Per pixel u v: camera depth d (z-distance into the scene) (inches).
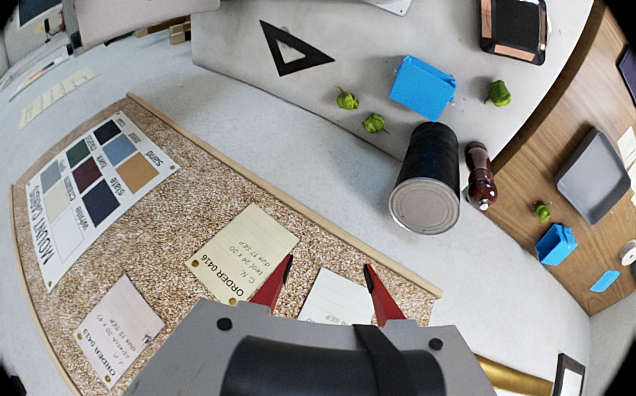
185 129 13.84
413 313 9.62
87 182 9.31
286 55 16.25
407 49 11.47
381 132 16.90
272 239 10.53
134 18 6.18
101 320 5.70
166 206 10.21
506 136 11.00
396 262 11.19
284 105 19.33
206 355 2.05
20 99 12.00
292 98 19.14
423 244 13.09
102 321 5.69
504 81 8.97
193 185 11.43
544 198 11.61
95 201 8.87
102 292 6.51
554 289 13.05
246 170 12.76
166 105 16.18
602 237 7.69
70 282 5.92
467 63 9.83
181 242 9.33
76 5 2.85
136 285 7.41
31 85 15.03
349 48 13.46
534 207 12.67
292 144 16.05
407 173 10.44
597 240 8.29
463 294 11.27
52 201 7.56
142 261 8.15
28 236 5.55
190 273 8.59
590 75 4.13
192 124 15.22
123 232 8.60
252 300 4.01
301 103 19.04
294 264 10.12
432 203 9.72
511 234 15.61
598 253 8.42
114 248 7.96
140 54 23.74
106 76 18.40
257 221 10.93
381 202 14.48
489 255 13.83
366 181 15.39
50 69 18.95
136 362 5.38
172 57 23.47
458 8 7.75
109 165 10.53
